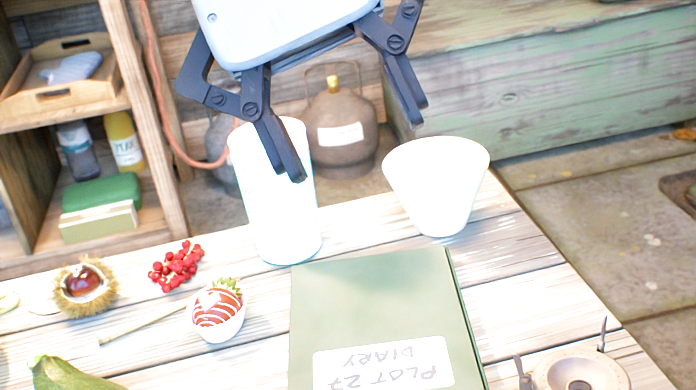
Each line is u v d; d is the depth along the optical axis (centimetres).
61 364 62.5
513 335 63.1
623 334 61.5
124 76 177.9
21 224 192.5
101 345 69.3
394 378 58.1
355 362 60.2
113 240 199.2
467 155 78.5
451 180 79.8
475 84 209.7
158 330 70.1
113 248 200.3
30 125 180.4
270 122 40.8
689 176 206.9
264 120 40.8
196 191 239.8
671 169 212.7
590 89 217.5
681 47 216.4
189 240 83.1
